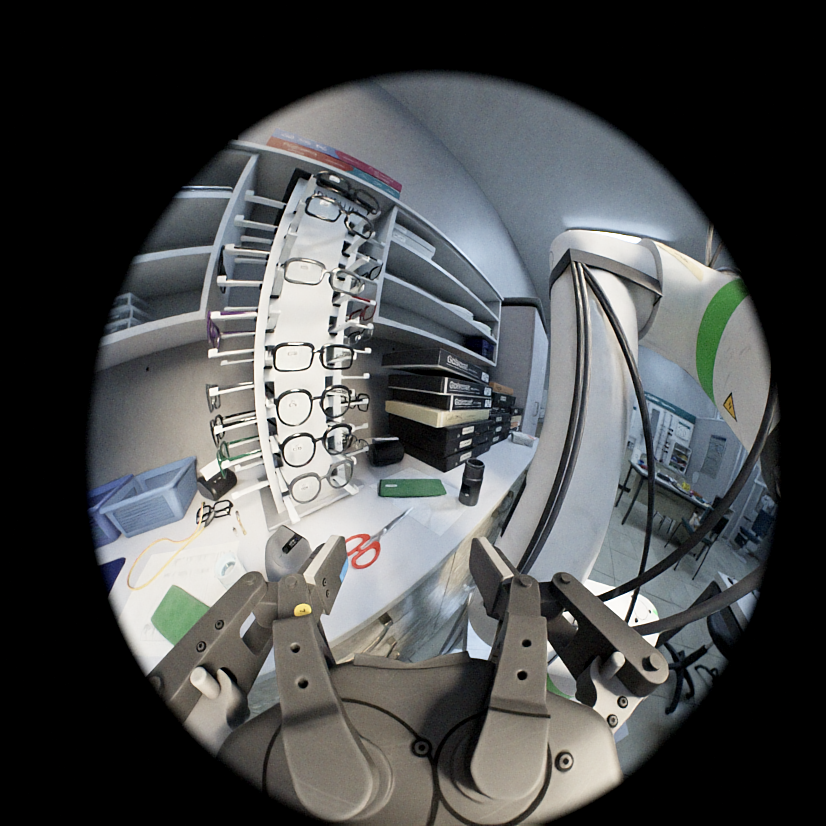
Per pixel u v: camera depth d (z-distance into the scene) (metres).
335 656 0.169
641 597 0.086
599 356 0.087
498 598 0.062
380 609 0.184
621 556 1.019
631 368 0.066
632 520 1.499
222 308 0.159
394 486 0.448
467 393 0.571
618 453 0.092
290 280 0.115
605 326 0.076
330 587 0.060
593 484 0.100
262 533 0.227
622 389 0.081
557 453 0.125
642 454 1.954
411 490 0.444
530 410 1.460
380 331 0.567
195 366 0.165
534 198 0.493
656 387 1.612
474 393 0.603
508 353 1.273
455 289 0.703
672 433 1.449
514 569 0.070
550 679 0.115
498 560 0.073
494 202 0.702
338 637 0.135
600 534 0.099
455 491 0.477
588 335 0.076
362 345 0.630
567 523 0.109
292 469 0.280
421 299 0.583
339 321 0.273
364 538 0.287
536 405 1.670
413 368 0.534
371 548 0.274
